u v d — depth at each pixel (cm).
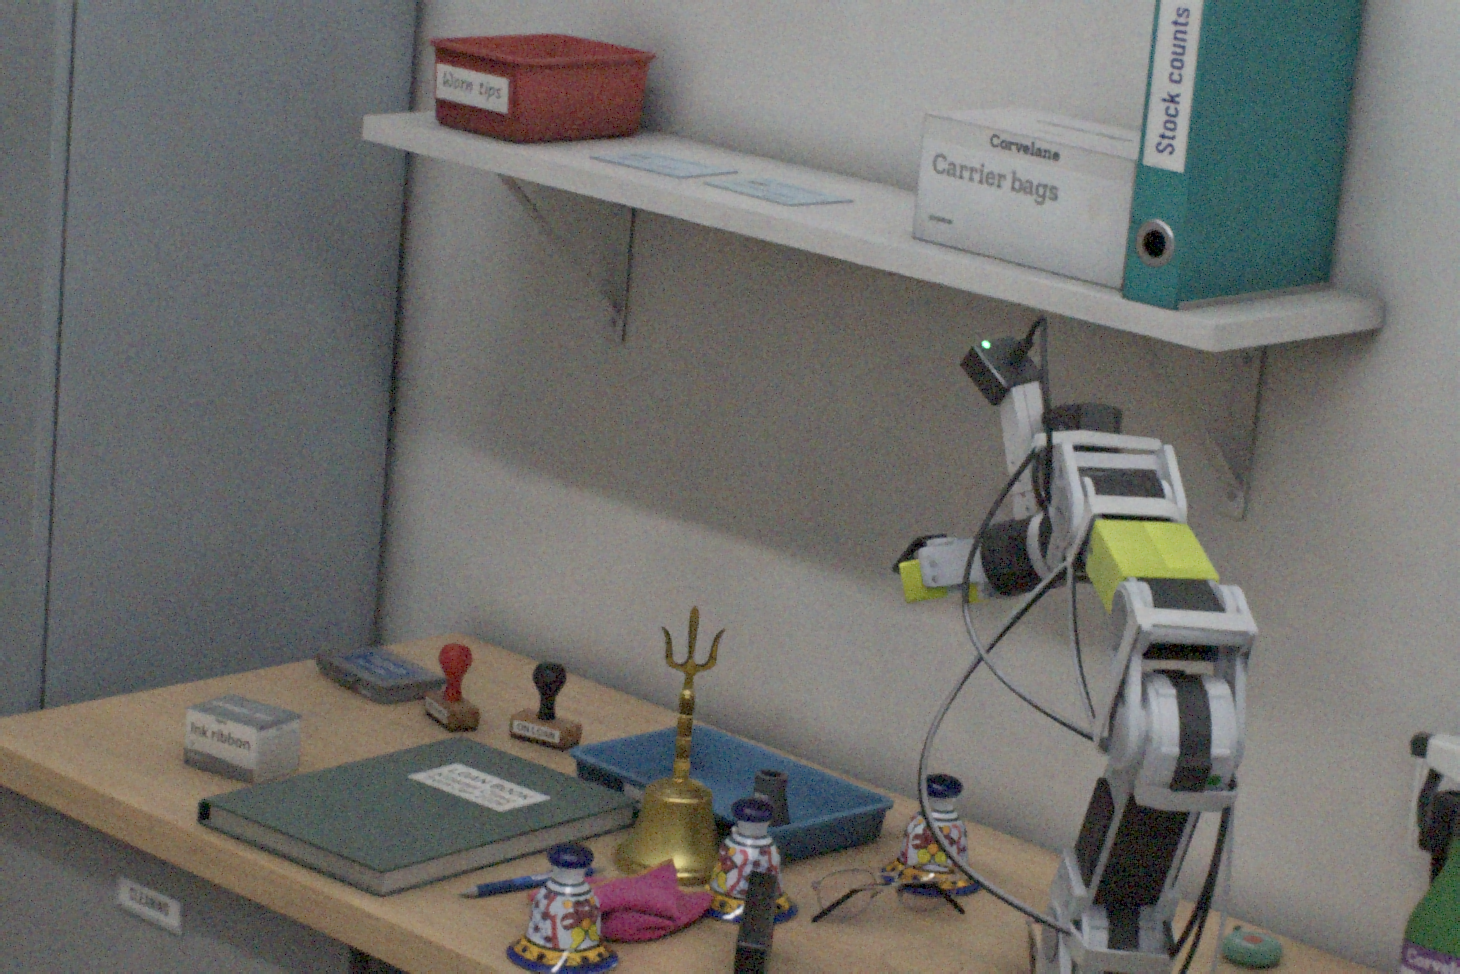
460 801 320.8
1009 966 300.4
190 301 360.0
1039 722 330.0
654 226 355.2
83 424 354.1
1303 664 310.3
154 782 325.8
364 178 372.0
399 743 341.8
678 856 312.4
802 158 341.6
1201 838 319.3
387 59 370.8
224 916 316.3
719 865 306.5
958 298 331.0
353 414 377.8
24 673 356.4
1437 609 300.8
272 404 370.0
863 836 325.0
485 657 369.9
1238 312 290.3
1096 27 317.5
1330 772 309.6
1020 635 330.4
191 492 365.2
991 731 333.8
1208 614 249.8
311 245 369.1
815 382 343.5
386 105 372.0
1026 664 330.3
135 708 345.1
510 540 373.5
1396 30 297.5
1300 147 295.9
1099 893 260.7
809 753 349.1
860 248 308.5
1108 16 316.5
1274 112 292.3
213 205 359.4
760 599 351.2
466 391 375.4
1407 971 280.5
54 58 343.0
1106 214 295.2
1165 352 316.3
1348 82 298.7
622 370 360.2
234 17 356.2
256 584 373.7
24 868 335.0
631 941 298.7
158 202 354.7
